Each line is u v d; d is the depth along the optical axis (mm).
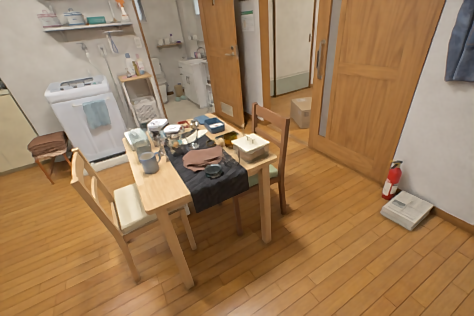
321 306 1220
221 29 2790
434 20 1304
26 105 2607
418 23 1390
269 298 1279
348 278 1332
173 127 1229
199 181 1086
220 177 1094
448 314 1143
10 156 2717
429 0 1314
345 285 1300
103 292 1401
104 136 2607
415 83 1485
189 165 1188
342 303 1223
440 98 1408
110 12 2624
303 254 1491
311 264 1427
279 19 3731
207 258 1533
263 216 1448
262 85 2977
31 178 2642
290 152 2591
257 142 1199
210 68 3422
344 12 1750
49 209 2132
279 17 3716
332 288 1293
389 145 1802
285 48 4026
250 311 1232
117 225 1327
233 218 1819
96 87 2368
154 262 1544
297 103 3186
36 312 1343
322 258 1454
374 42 1642
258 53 2830
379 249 1470
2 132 2591
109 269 1532
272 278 1375
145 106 2888
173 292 1359
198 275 1436
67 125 2382
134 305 1317
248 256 1517
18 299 1422
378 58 1655
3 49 2340
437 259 1382
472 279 1272
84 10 2511
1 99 2473
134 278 1412
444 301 1192
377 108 1788
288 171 2286
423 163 1618
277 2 3590
